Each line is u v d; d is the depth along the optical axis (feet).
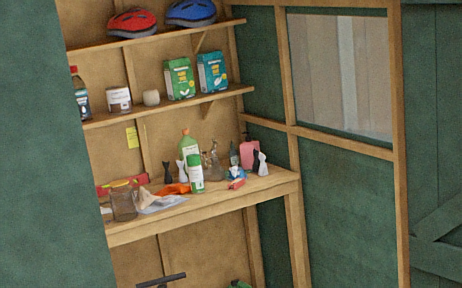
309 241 12.484
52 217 5.586
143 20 11.043
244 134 13.189
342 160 10.920
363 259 11.244
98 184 12.259
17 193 5.402
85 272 5.855
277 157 12.544
